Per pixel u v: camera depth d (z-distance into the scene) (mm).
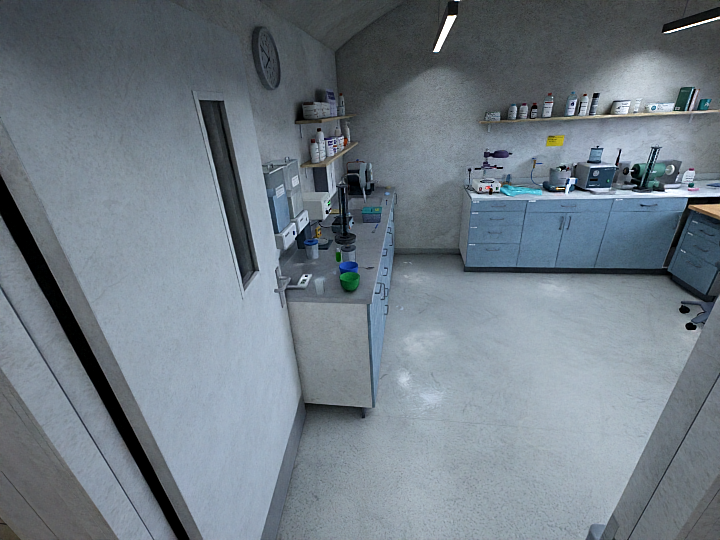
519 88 3449
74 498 672
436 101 3607
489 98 3526
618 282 3478
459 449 1903
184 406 881
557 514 1581
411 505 1651
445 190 4010
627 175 3652
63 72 567
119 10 692
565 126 3542
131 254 709
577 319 2944
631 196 3207
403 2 3260
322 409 2209
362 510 1642
